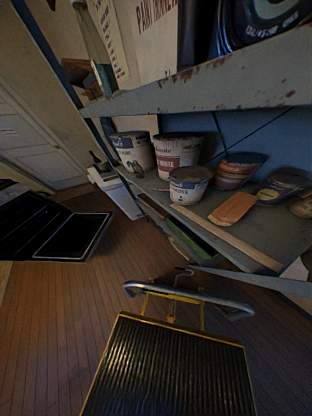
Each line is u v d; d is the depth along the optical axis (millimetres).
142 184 450
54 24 769
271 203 298
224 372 316
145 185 442
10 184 836
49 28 854
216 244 235
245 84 60
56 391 595
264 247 224
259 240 236
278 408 527
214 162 511
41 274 1052
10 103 1252
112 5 406
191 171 276
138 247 1202
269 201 293
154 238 1275
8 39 946
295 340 674
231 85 65
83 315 816
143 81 212
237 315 344
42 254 950
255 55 52
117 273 1018
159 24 142
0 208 812
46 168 1896
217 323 746
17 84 1121
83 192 2126
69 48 822
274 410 524
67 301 884
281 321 735
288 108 263
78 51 760
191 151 336
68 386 604
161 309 815
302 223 262
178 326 400
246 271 205
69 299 893
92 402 295
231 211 251
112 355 350
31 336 752
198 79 75
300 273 547
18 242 1053
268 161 357
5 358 688
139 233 1341
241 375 311
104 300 875
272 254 212
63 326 779
